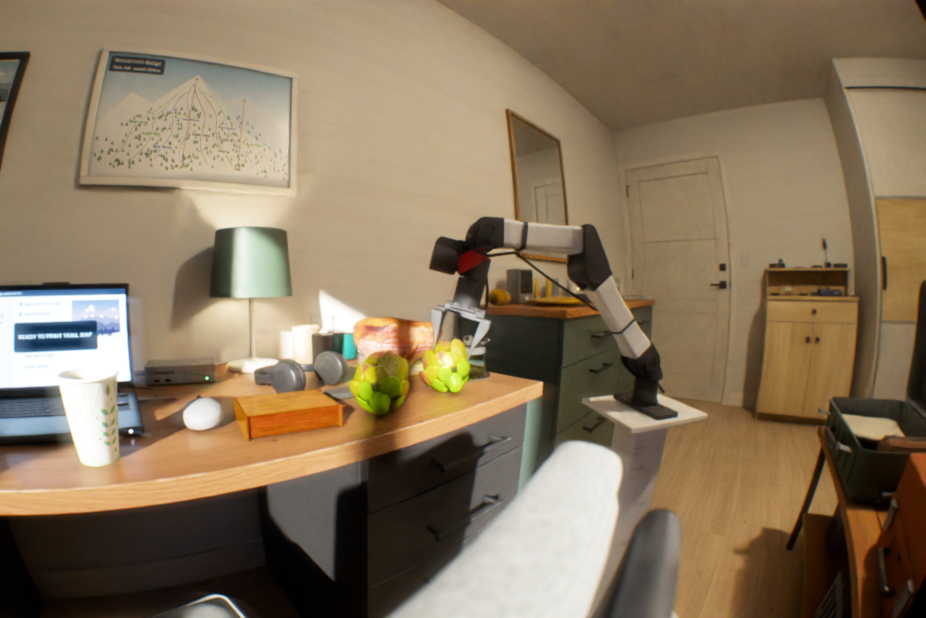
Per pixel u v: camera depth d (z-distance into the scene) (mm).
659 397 742
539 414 1193
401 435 522
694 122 2105
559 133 2127
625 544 658
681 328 2397
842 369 963
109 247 847
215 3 949
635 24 1338
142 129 864
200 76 941
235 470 390
